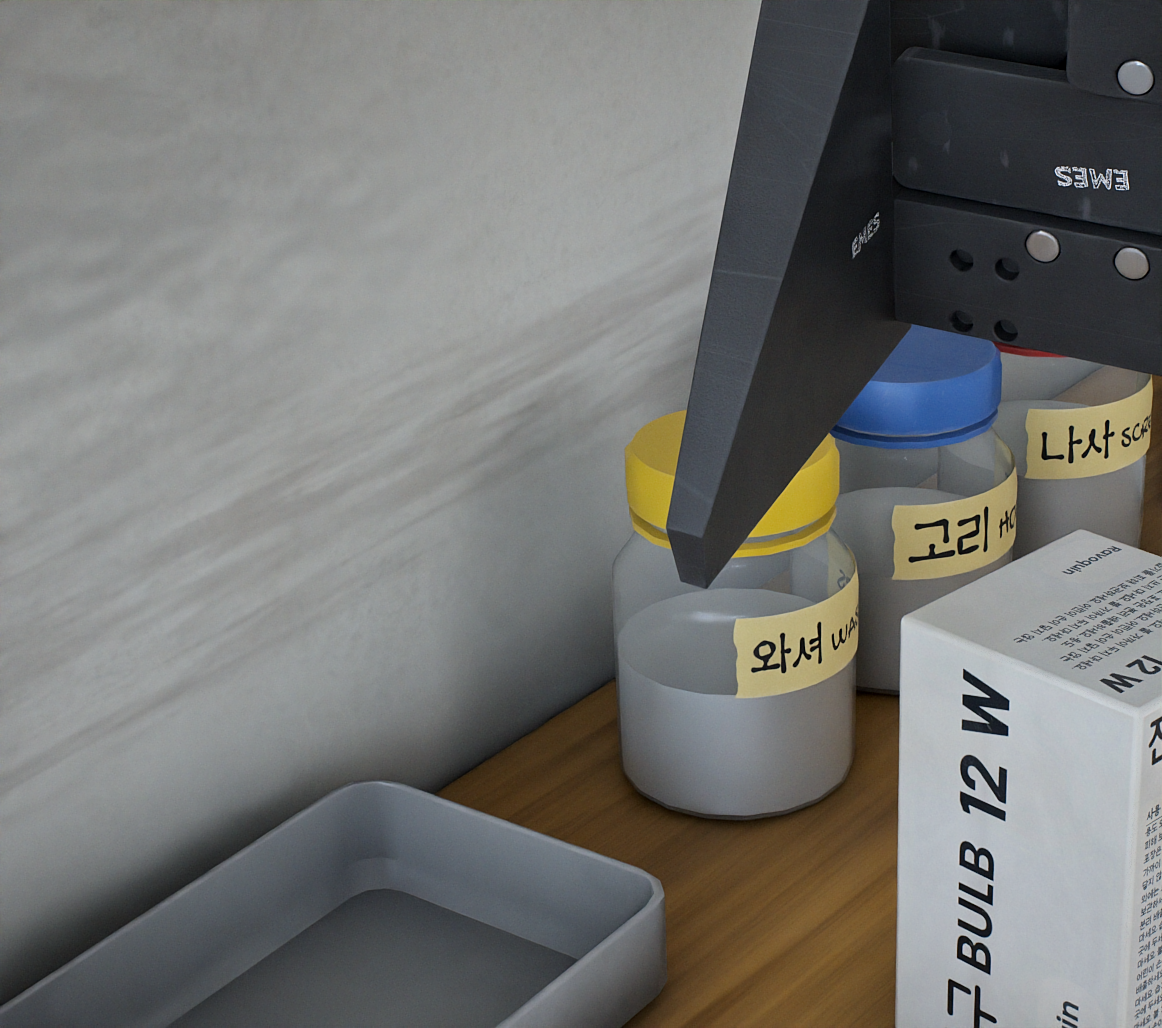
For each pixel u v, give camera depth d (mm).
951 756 546
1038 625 538
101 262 579
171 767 635
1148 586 553
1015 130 412
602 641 771
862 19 398
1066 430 785
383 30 634
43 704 596
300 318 635
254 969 632
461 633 715
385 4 633
